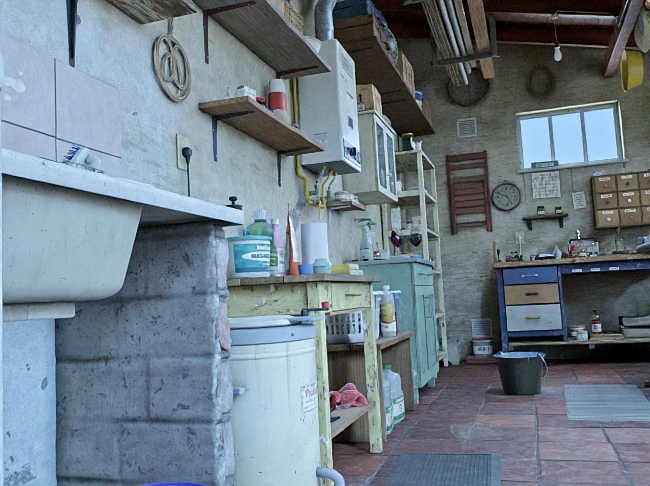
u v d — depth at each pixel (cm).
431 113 613.2
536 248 574.0
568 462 235.2
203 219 143.7
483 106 598.0
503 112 591.8
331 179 379.4
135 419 141.4
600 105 574.5
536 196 576.0
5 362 135.0
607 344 550.0
